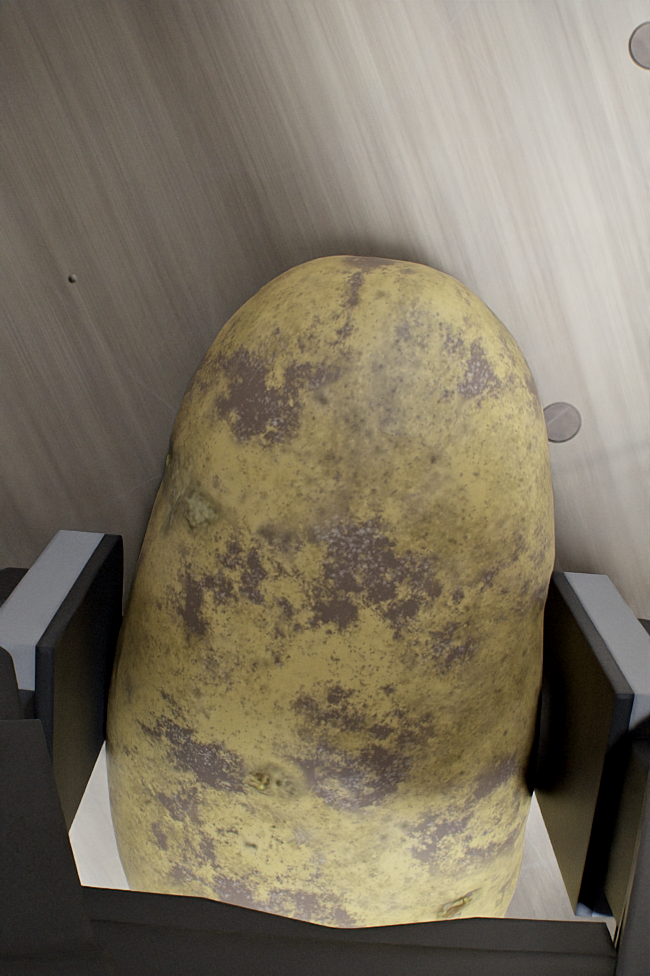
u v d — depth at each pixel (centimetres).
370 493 10.2
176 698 11.1
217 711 10.9
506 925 6.7
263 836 11.5
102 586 12.2
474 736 11.2
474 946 6.5
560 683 12.1
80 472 13.6
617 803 10.1
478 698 11.0
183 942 6.2
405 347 10.2
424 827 11.4
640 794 9.5
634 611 14.2
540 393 13.0
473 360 10.3
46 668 9.9
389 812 11.2
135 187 12.2
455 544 10.4
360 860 11.5
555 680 12.3
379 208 12.2
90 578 11.6
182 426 11.1
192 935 6.3
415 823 11.3
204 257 12.5
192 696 11.0
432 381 10.2
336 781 10.9
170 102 11.8
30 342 12.9
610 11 11.3
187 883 12.2
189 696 11.0
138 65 11.6
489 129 11.8
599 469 13.4
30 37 11.5
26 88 11.7
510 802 11.9
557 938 6.6
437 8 11.3
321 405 10.1
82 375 13.1
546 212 12.2
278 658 10.6
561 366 12.9
